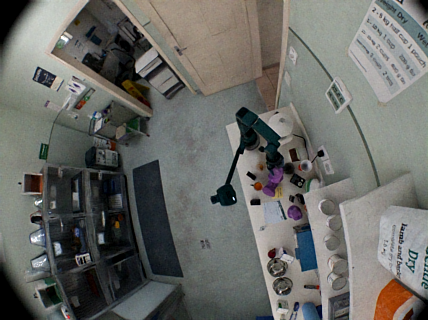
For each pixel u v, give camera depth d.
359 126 0.364
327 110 0.537
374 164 0.330
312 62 0.494
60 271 0.762
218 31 1.191
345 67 0.325
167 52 1.405
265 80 2.034
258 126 0.549
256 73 1.974
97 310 0.896
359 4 0.147
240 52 1.523
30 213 0.904
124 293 1.424
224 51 1.474
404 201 0.181
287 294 0.682
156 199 2.193
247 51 1.507
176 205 2.072
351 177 0.480
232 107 2.102
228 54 1.529
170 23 0.984
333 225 0.441
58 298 0.636
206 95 2.251
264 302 1.430
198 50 1.377
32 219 0.765
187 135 2.235
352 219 0.223
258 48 1.519
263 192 0.924
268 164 0.633
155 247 2.047
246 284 1.565
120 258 2.029
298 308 0.644
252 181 0.958
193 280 1.771
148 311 1.123
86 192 1.557
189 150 2.174
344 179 0.495
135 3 0.736
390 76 0.181
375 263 0.178
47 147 1.392
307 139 0.854
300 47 0.523
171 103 2.479
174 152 2.249
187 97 2.393
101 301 1.106
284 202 0.873
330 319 0.322
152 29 1.061
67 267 0.953
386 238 0.168
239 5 0.916
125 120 2.397
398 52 0.130
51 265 0.730
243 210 1.790
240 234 1.738
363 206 0.220
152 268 1.992
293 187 0.874
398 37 0.111
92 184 2.151
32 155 1.113
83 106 1.616
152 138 2.453
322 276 0.429
